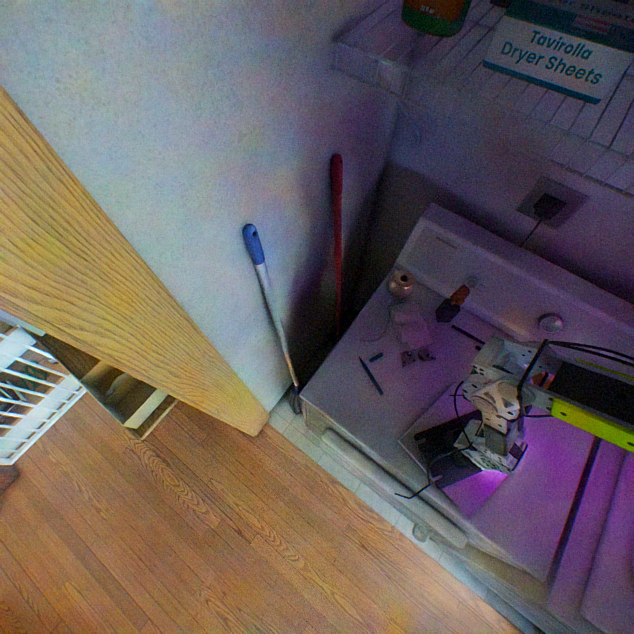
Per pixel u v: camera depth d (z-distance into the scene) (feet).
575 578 2.297
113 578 4.702
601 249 2.732
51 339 2.938
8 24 0.726
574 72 1.345
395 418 2.757
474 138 2.698
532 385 1.343
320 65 1.687
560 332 2.793
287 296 3.187
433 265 3.122
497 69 1.483
